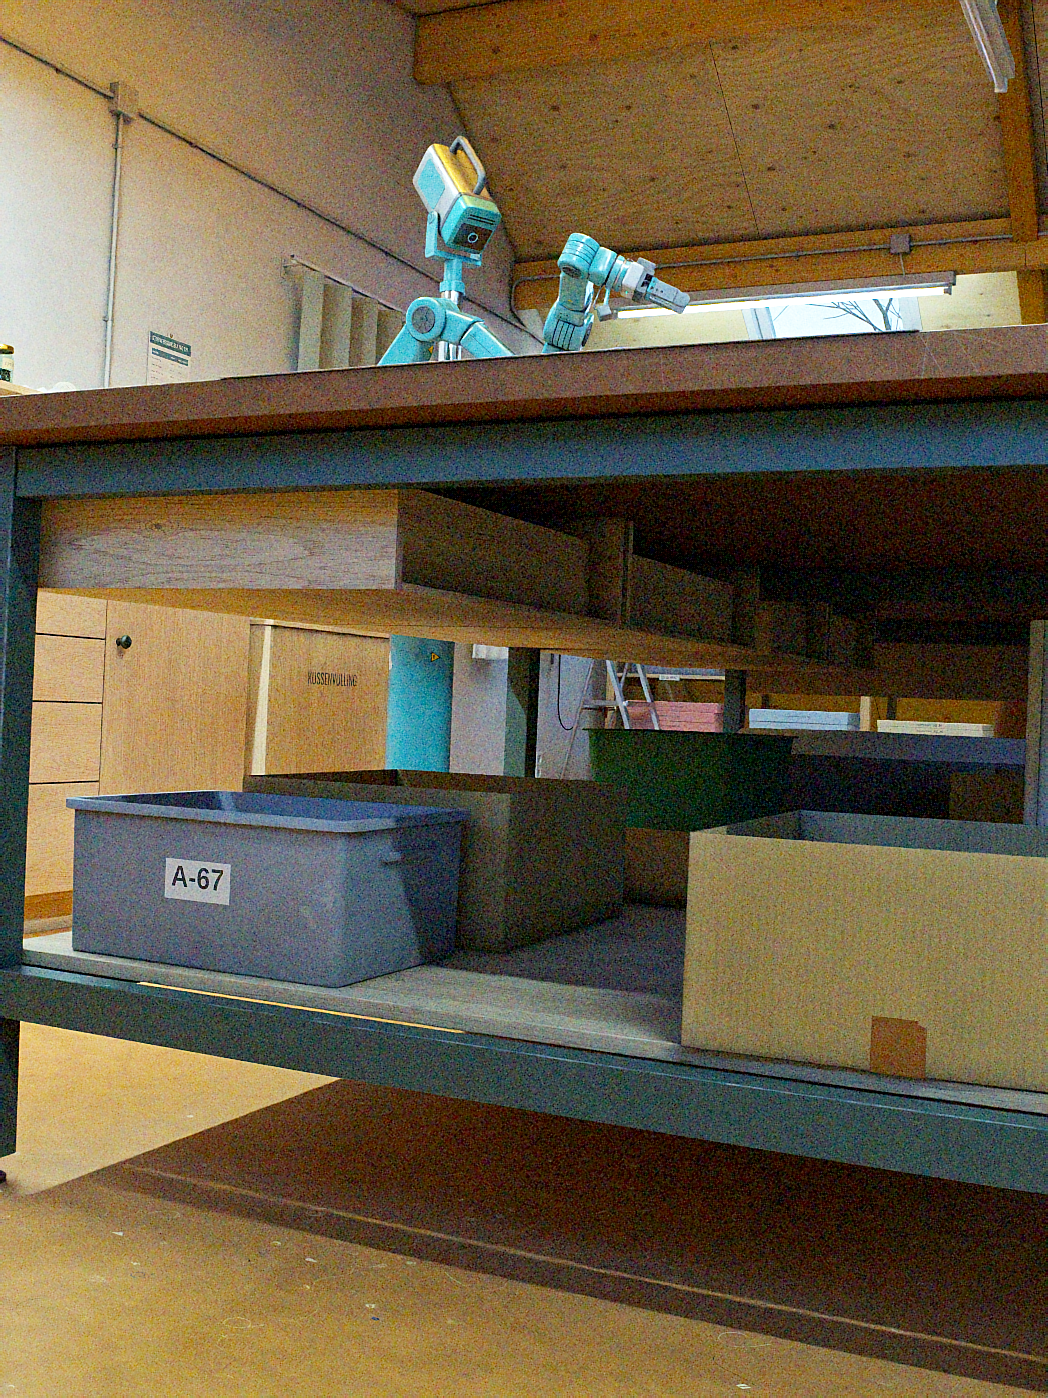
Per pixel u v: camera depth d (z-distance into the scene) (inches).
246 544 65.04
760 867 53.36
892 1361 52.78
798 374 48.95
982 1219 68.57
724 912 53.87
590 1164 75.01
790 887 52.90
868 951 51.76
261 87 201.69
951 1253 63.98
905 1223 67.72
